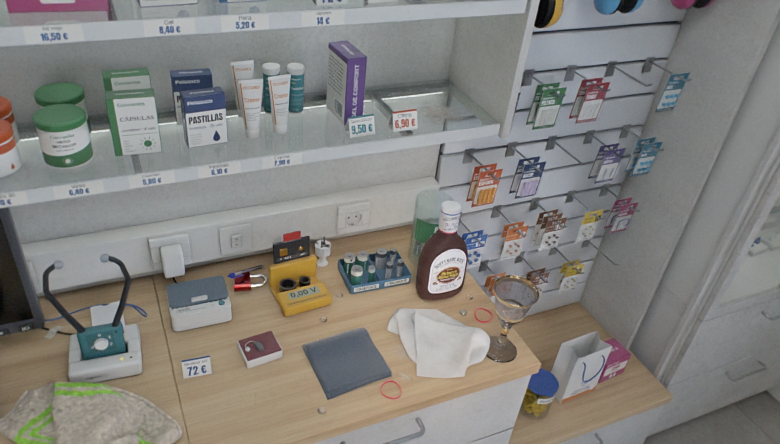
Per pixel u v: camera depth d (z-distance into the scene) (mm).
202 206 1380
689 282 1822
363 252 1472
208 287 1334
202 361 1208
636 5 1388
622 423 1904
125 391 1159
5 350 1225
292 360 1263
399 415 1207
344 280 1456
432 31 1359
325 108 1362
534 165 1566
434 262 1367
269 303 1387
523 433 1760
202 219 1375
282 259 1388
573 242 2007
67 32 857
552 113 1487
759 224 1612
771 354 2171
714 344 1930
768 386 2347
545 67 1538
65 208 1256
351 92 1181
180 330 1294
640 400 1888
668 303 1908
